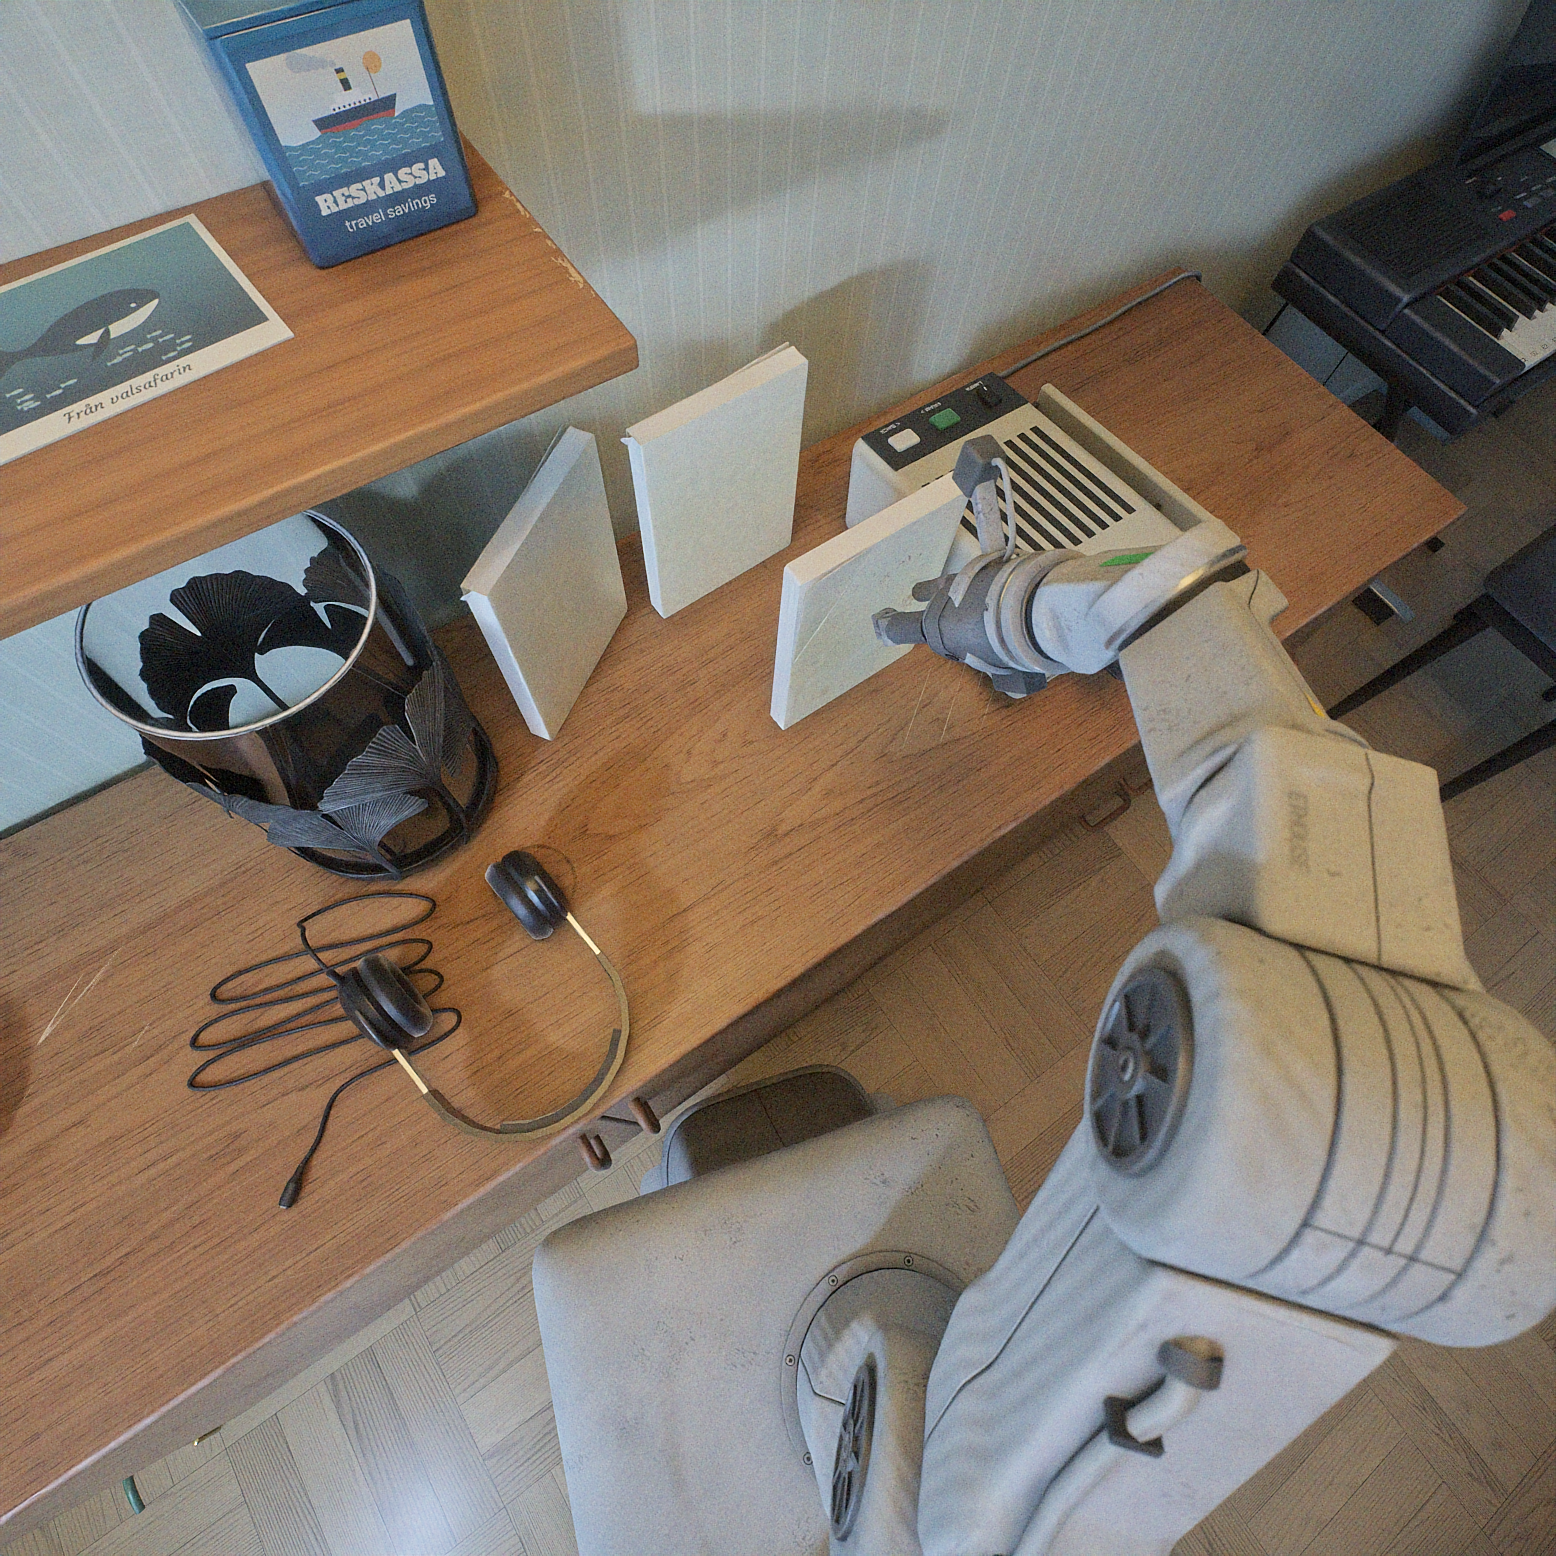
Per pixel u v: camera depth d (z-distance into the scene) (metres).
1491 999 0.175
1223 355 0.954
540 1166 0.729
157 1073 0.599
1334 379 1.831
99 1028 0.609
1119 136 0.805
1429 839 0.190
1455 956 0.177
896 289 0.791
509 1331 1.204
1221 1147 0.152
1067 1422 0.203
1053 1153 1.338
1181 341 0.959
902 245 0.751
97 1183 0.571
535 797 0.698
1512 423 2.049
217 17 0.329
